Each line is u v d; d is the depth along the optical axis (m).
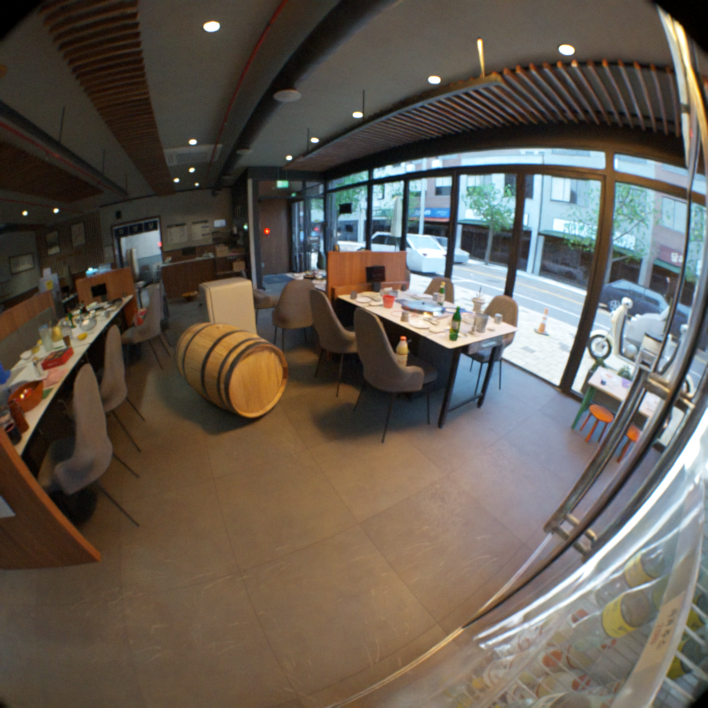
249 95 1.813
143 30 0.474
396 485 1.585
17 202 1.799
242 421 2.086
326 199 5.883
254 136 2.469
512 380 2.725
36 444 0.890
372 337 1.657
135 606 0.763
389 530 1.312
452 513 1.385
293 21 0.802
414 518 1.373
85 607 0.639
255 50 1.022
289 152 4.057
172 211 6.140
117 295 3.141
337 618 0.898
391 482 1.606
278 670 0.666
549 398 2.403
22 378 1.124
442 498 1.483
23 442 0.666
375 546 1.229
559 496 1.382
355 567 1.126
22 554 0.593
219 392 1.809
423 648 0.756
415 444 1.905
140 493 1.366
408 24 0.817
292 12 0.708
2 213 1.849
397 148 3.589
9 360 1.502
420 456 1.799
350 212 5.123
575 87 0.851
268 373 2.075
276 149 3.811
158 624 0.726
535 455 1.736
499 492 1.484
